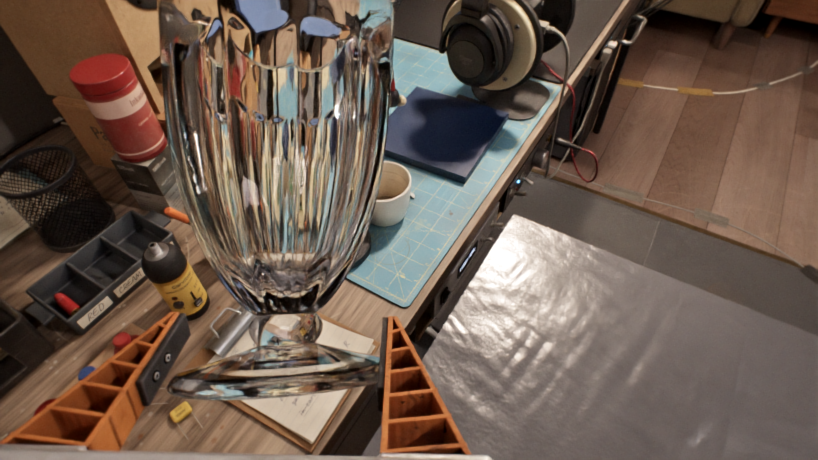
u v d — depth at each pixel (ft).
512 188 2.449
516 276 1.548
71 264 1.742
